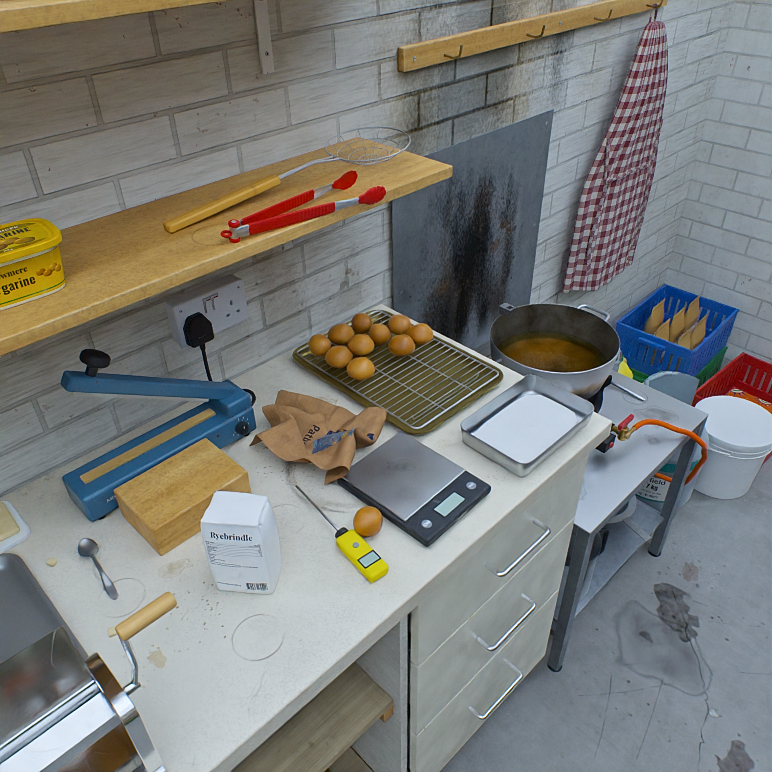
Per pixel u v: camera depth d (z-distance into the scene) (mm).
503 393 1270
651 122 2033
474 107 1559
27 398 1094
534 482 1137
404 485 1099
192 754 795
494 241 1824
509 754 1656
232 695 851
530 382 1317
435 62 1386
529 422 1236
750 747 1660
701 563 2099
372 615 939
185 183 1130
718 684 1789
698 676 1807
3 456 1108
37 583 969
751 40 2272
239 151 1176
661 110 2053
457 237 1700
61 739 670
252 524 883
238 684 863
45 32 896
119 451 1129
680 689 1780
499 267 1897
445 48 1389
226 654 896
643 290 2759
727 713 1727
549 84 1723
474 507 1095
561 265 2176
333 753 1163
